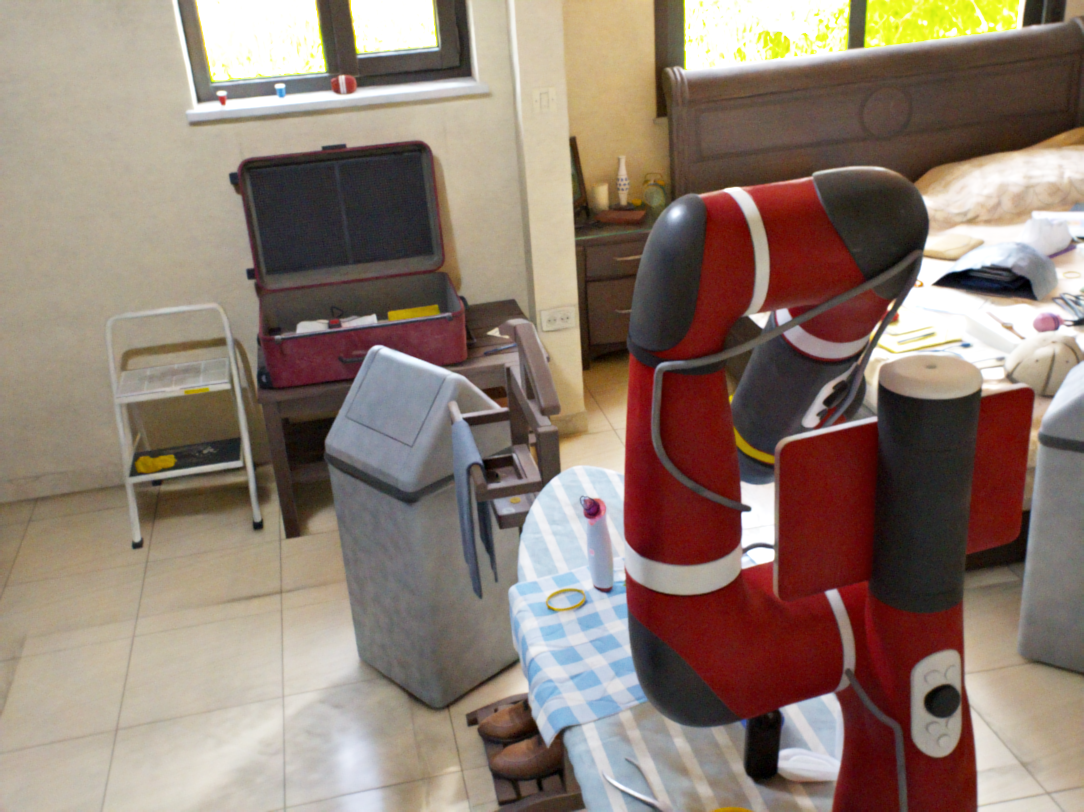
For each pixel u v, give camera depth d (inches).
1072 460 109.03
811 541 41.71
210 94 154.31
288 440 160.14
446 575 113.00
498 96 157.00
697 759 58.37
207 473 168.30
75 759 115.85
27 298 154.86
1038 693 115.27
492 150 159.61
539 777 105.95
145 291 157.51
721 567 41.34
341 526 118.73
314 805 107.66
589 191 197.61
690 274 36.73
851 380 53.67
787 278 37.30
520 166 159.13
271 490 162.37
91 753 116.43
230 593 139.87
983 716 112.73
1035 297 154.24
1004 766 106.87
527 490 91.32
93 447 164.44
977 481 43.26
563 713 61.85
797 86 191.04
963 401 38.74
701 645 42.32
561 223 159.42
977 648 121.80
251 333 162.64
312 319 157.47
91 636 134.14
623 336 190.82
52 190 150.34
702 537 40.50
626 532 42.16
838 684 44.99
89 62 145.54
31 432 161.86
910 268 38.81
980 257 157.49
